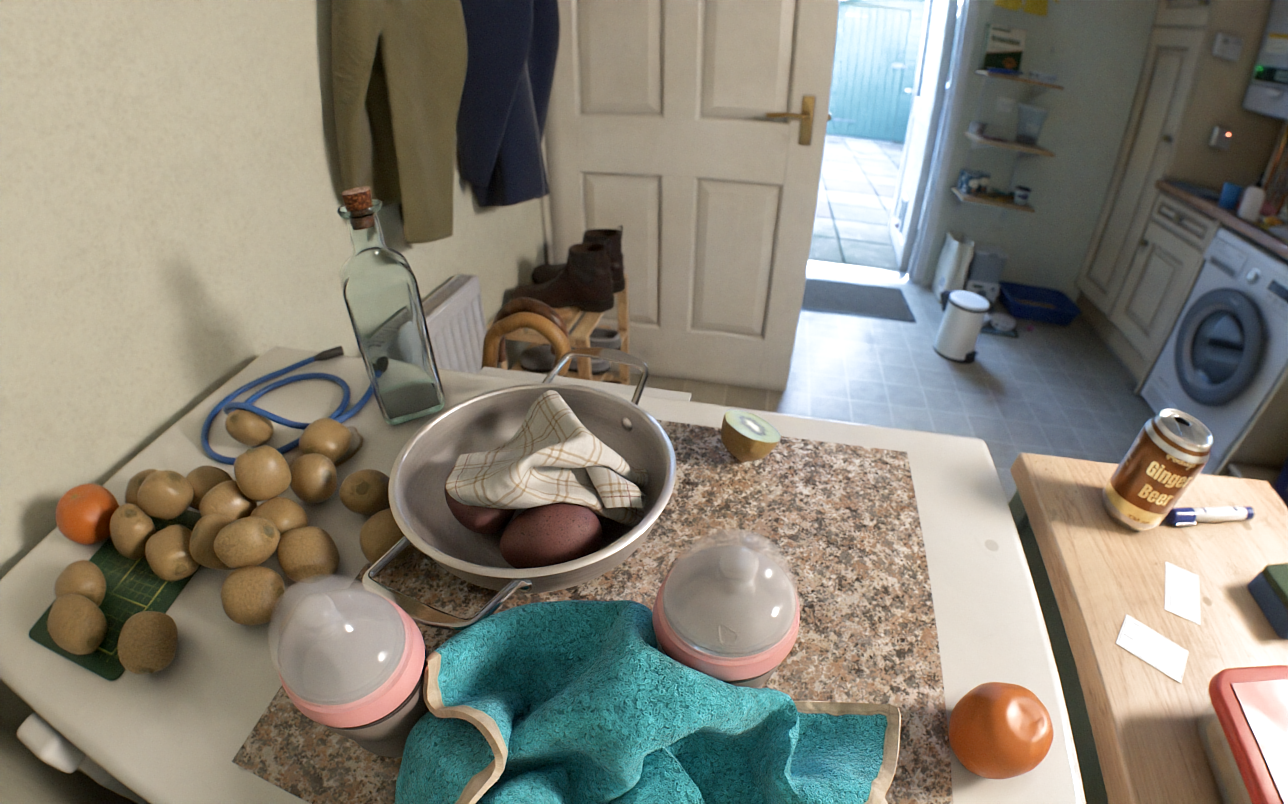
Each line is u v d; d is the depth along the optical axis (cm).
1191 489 45.1
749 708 24.2
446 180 97.5
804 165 154.3
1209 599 34.1
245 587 34.3
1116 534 41.5
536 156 125.6
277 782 26.1
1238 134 160.8
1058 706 29.5
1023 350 230.5
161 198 55.0
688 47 141.5
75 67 39.7
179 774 25.3
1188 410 164.8
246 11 58.7
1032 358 224.6
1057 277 264.6
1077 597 36.6
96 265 48.3
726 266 180.1
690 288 187.8
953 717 27.9
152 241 55.1
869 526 44.5
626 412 48.6
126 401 54.6
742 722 24.3
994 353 228.0
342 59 72.0
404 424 56.5
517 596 39.4
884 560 41.4
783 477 49.8
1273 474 133.2
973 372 214.9
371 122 85.0
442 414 47.0
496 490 37.4
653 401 59.8
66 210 43.4
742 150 156.1
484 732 22.3
